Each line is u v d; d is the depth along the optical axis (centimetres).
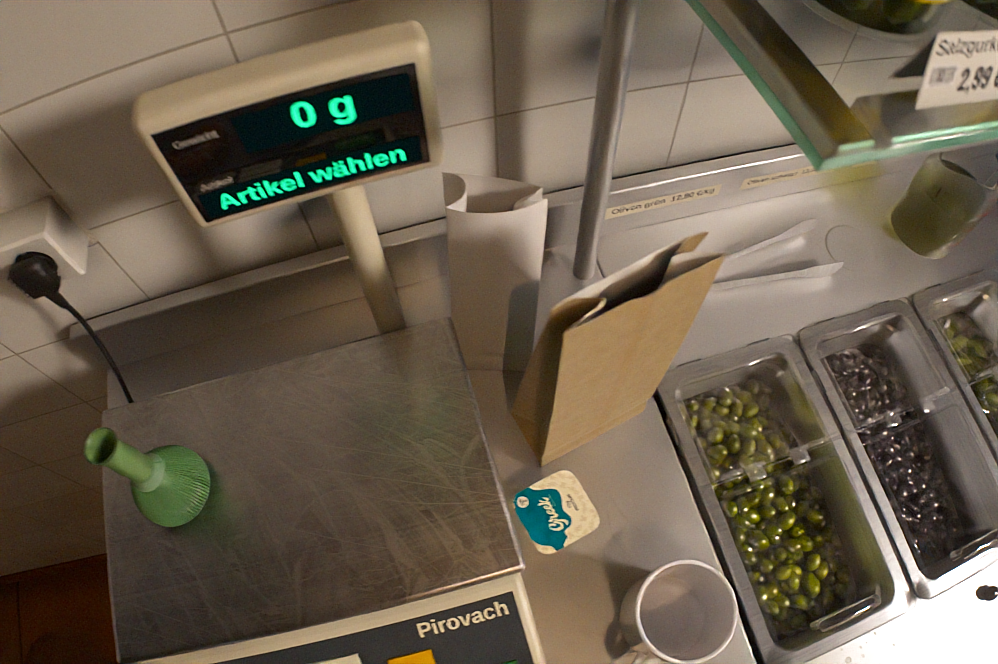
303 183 36.8
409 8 43.3
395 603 45.3
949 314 75.7
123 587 45.3
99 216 50.4
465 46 47.9
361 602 45.2
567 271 71.7
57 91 38.6
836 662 51.7
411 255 66.4
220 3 37.9
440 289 70.9
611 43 42.5
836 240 73.7
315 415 52.2
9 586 137.1
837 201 76.6
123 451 39.7
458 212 45.5
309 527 47.9
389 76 31.9
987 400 67.9
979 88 23.2
